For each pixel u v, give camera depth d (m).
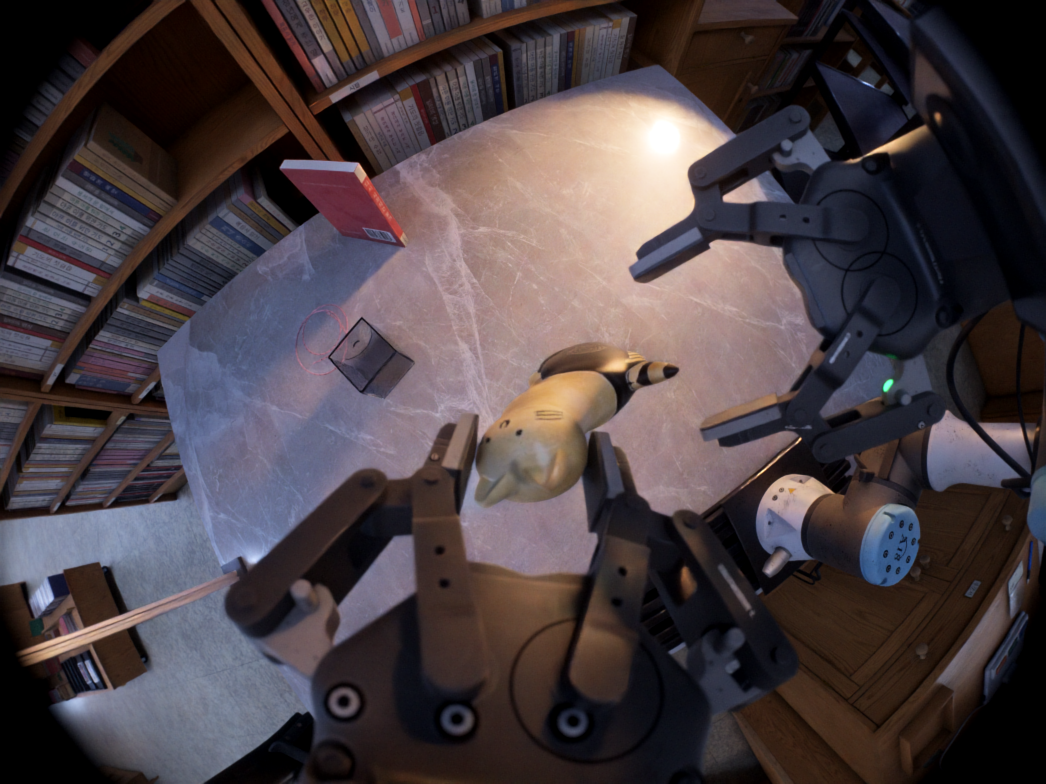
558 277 0.544
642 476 0.500
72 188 0.245
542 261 0.549
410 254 0.561
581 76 0.667
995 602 0.344
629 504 0.103
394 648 0.059
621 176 0.566
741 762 1.087
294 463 0.524
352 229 0.537
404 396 0.530
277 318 0.560
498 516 0.501
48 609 0.883
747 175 0.126
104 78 0.240
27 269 0.250
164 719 1.192
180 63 0.331
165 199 0.396
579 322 0.533
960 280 0.062
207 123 0.448
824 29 0.791
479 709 0.050
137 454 0.908
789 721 0.824
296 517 0.512
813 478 0.414
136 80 0.292
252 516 0.515
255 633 0.055
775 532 0.401
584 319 0.534
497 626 0.067
